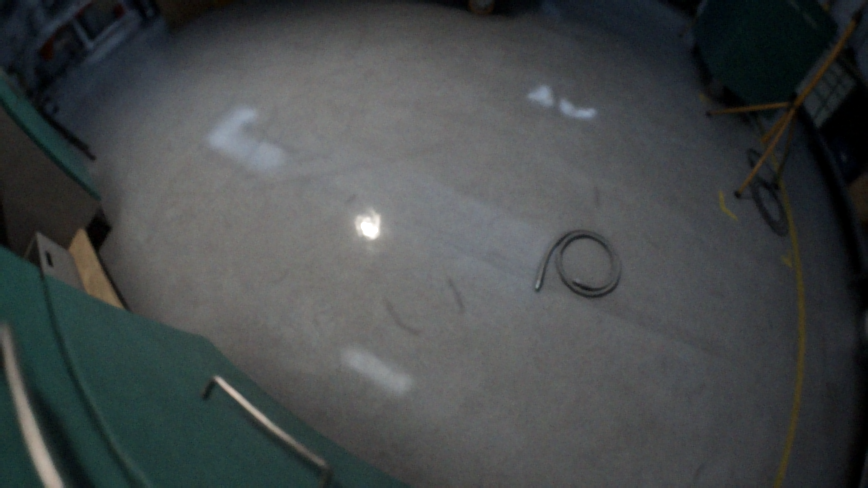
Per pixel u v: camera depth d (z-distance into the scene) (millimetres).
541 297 640
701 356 559
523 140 840
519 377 567
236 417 285
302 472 260
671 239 705
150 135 912
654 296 635
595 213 736
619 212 739
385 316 622
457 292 645
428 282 655
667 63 1192
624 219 730
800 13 356
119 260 660
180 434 175
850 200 634
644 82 1055
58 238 489
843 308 543
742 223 739
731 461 413
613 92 988
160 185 784
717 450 439
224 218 723
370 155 808
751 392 491
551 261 677
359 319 618
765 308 598
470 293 645
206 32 1362
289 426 367
